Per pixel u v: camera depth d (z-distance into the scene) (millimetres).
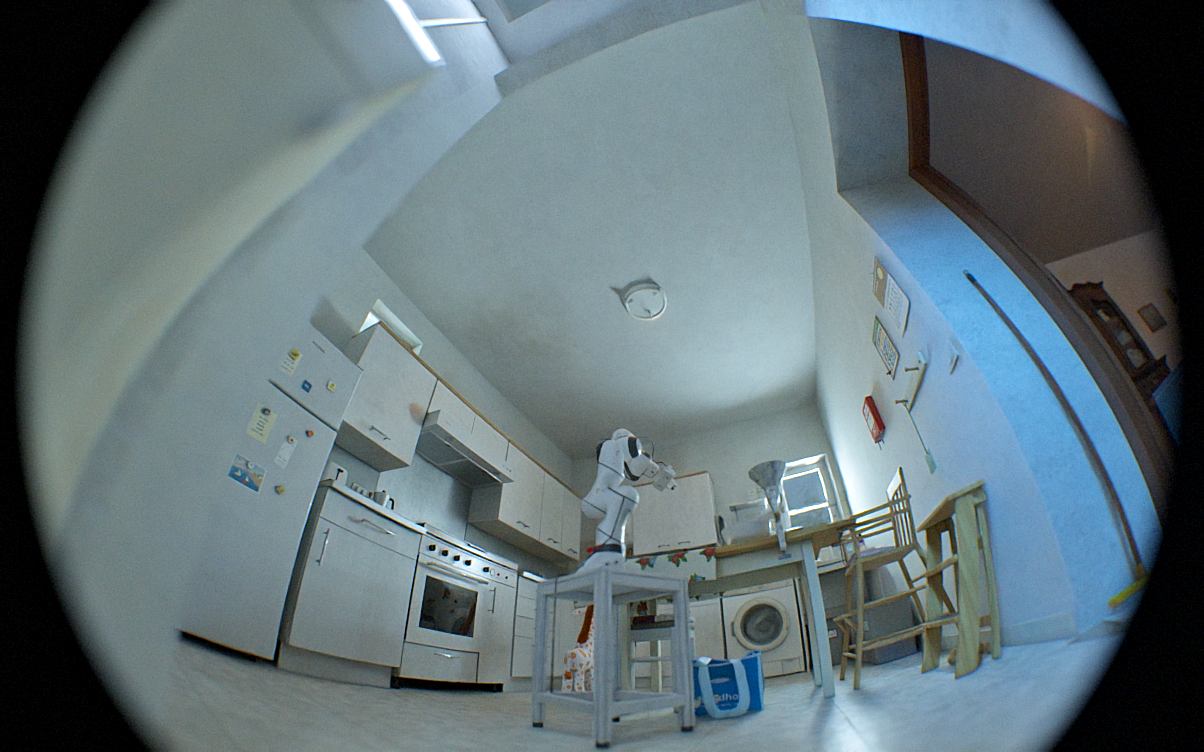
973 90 1403
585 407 4141
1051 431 669
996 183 1861
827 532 1611
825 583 2911
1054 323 798
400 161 772
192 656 534
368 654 1277
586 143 2102
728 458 4159
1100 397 584
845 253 1915
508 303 3069
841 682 1329
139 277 102
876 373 1943
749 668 1256
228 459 335
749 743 705
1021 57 301
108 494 176
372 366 2126
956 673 643
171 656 176
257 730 348
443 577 1874
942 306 1096
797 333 3272
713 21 1499
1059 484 586
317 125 217
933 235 1278
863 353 2095
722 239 2597
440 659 1632
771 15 1349
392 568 1596
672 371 3689
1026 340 801
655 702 956
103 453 181
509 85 1472
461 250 2675
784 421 4107
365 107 296
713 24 1513
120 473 196
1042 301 845
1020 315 898
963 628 712
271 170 202
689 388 3885
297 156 240
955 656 822
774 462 1698
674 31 1566
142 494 216
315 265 524
